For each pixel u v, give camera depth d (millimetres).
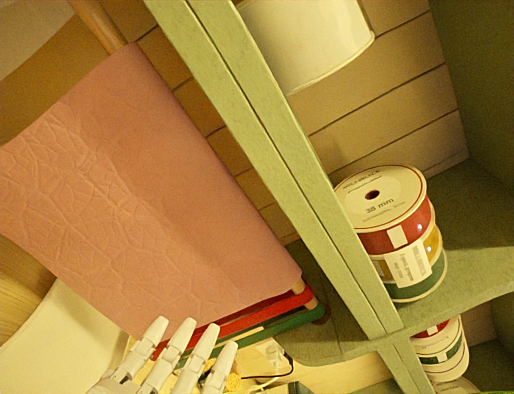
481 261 343
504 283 309
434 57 401
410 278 316
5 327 356
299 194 236
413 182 304
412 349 368
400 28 380
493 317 734
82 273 329
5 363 344
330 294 429
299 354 383
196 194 280
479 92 358
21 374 349
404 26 379
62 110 234
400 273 313
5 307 363
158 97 240
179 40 175
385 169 344
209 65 183
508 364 759
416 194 290
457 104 438
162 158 260
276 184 230
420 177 304
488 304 715
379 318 325
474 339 801
